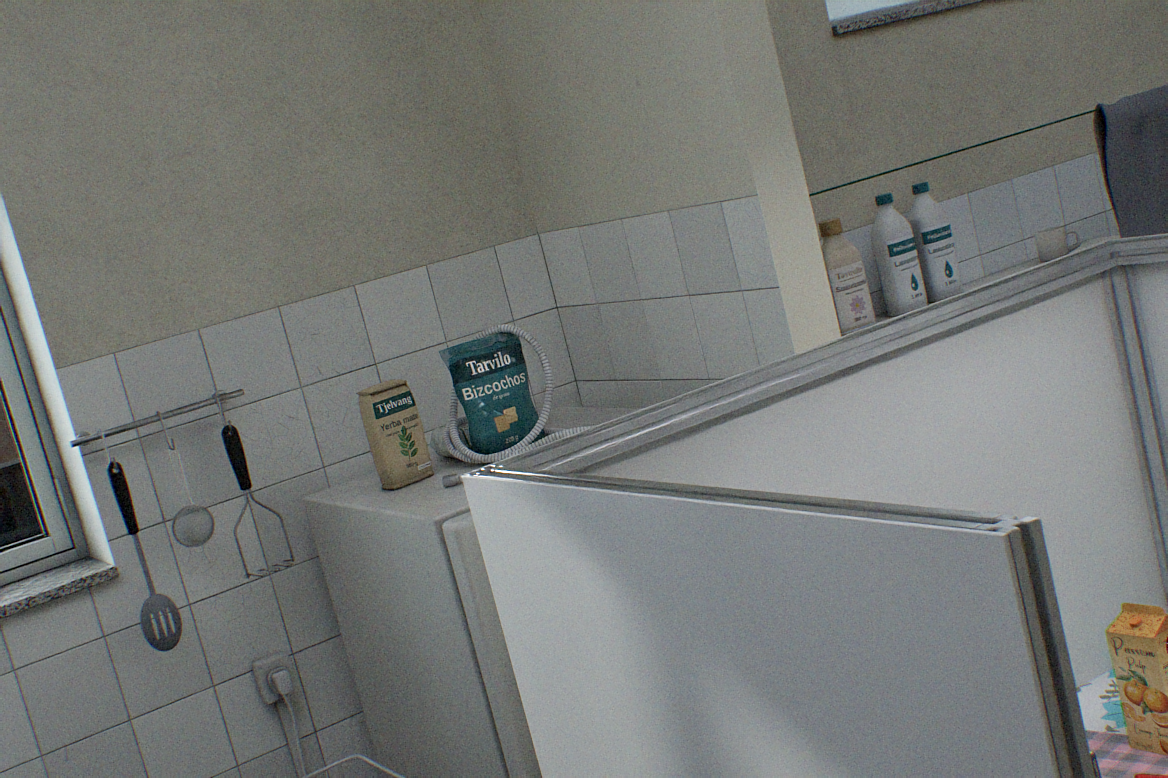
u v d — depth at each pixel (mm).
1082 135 3816
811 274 2470
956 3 3569
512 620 2094
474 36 2939
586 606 1901
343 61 2800
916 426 2528
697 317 2646
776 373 2327
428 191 2889
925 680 1390
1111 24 3871
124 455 2595
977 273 3629
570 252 2931
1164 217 3177
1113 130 3086
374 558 2504
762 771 1668
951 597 1328
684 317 2678
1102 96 3854
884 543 1383
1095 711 2615
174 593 2639
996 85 3661
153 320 2621
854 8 3670
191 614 2655
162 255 2629
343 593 2678
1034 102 3728
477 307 2942
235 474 2621
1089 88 3829
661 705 1814
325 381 2782
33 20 2519
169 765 2635
